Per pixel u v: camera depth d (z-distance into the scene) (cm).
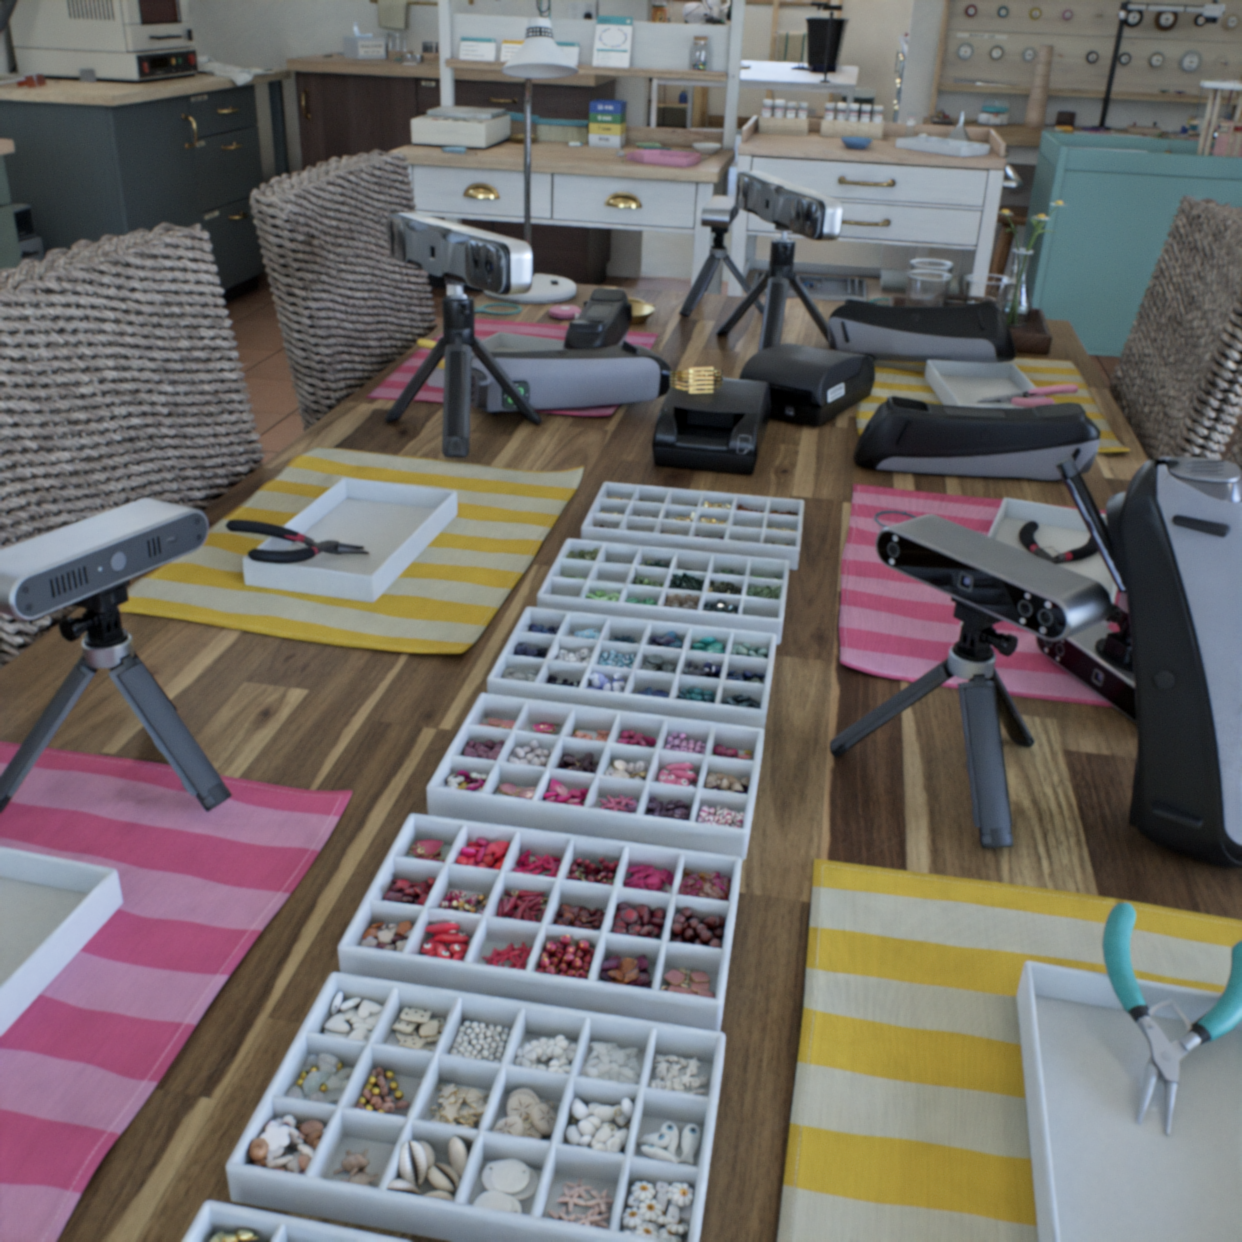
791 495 136.6
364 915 71.1
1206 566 72.9
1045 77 500.4
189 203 463.3
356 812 82.8
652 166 332.6
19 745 88.1
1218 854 79.0
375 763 88.0
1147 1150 60.1
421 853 77.8
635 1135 58.4
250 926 72.2
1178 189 314.5
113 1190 56.8
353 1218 55.5
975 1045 66.1
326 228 163.4
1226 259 153.0
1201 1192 58.1
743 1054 65.3
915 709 97.1
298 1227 53.1
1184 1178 58.8
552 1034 65.3
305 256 154.9
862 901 76.2
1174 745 77.5
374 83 510.6
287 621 106.1
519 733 88.3
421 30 552.6
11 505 102.3
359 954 68.1
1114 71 497.6
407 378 170.0
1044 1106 59.6
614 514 127.9
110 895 72.4
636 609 106.5
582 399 158.1
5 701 93.6
